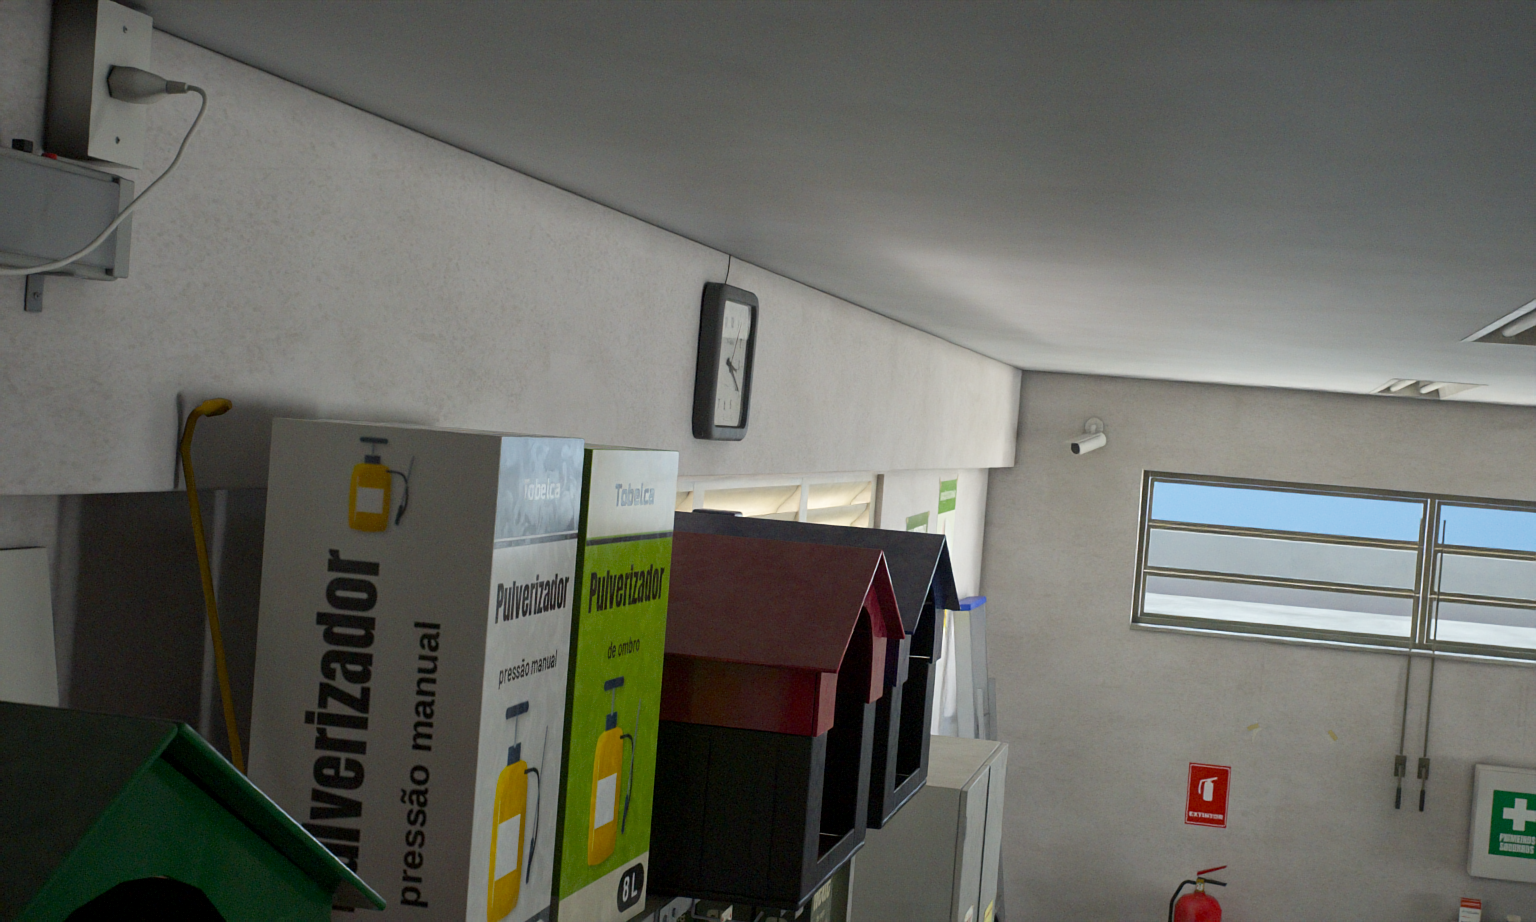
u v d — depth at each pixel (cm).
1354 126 166.4
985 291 385.0
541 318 257.4
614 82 173.7
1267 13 127.0
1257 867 773.9
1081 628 785.8
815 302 414.5
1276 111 162.2
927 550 292.3
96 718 84.3
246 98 179.3
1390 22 126.8
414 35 158.5
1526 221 218.5
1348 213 223.7
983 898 521.5
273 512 174.9
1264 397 771.7
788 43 149.6
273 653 175.1
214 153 174.7
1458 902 760.0
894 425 517.8
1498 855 743.4
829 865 243.0
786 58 155.8
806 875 229.8
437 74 176.9
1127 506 782.0
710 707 228.3
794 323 397.3
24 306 149.7
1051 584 787.9
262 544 210.0
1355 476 765.6
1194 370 667.7
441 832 172.6
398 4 146.4
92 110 150.0
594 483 197.0
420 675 172.8
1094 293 368.6
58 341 154.3
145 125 163.7
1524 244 239.9
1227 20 129.9
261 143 182.6
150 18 156.6
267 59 176.0
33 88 148.6
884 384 499.1
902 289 397.2
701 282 329.3
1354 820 766.9
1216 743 776.4
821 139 198.3
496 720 175.7
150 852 86.8
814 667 223.9
